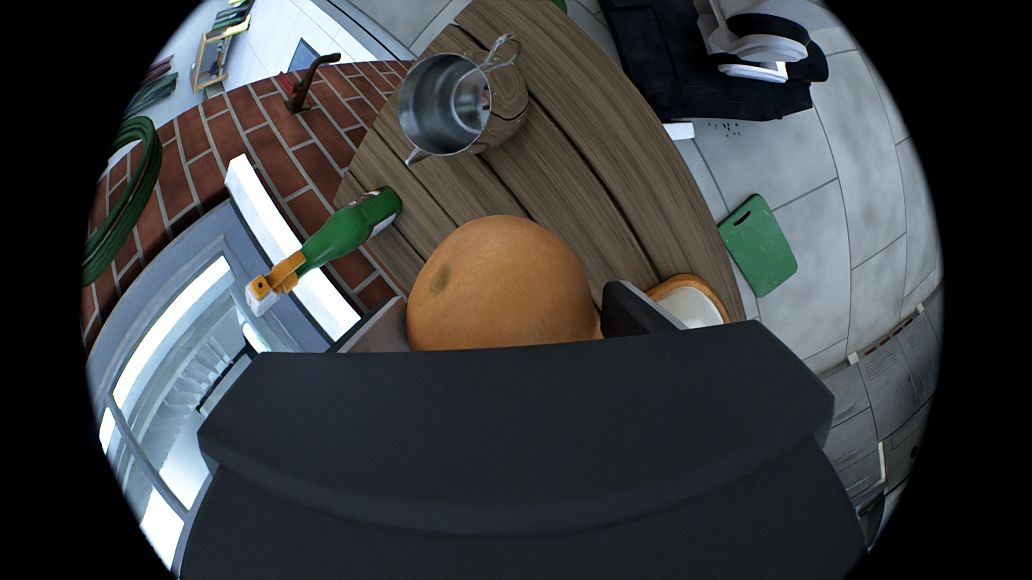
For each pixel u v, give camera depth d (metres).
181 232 0.207
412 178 0.318
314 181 0.432
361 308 0.445
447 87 0.225
